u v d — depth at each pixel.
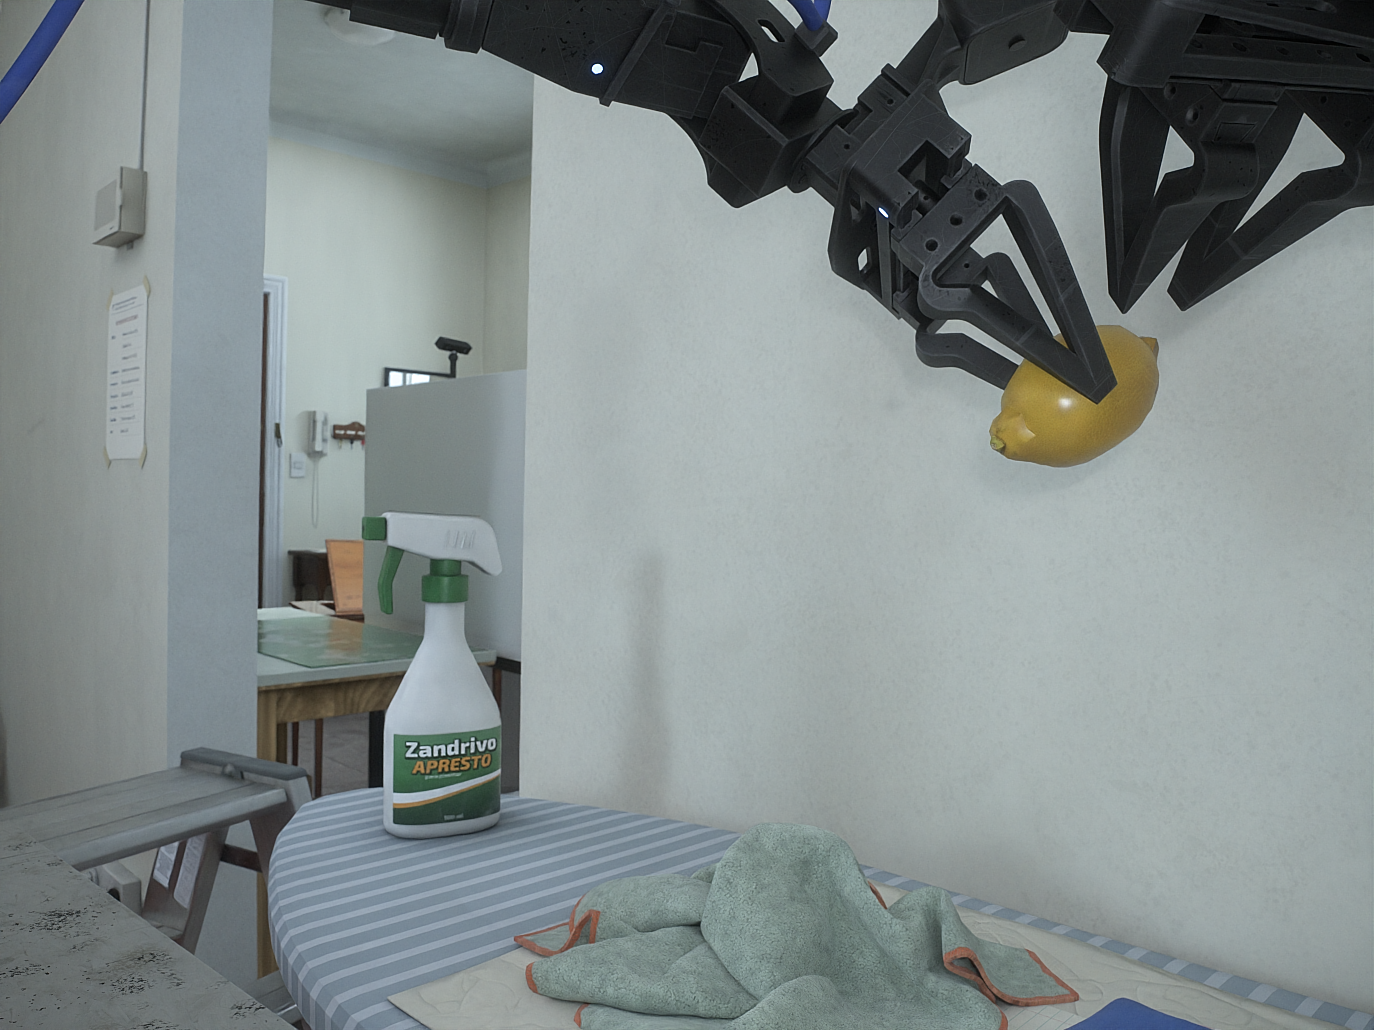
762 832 0.543
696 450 0.869
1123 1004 0.475
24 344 2.376
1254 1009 0.498
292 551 5.237
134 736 1.828
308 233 5.307
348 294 5.471
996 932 0.590
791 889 0.519
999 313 0.368
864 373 0.753
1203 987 0.522
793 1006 0.449
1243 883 0.572
